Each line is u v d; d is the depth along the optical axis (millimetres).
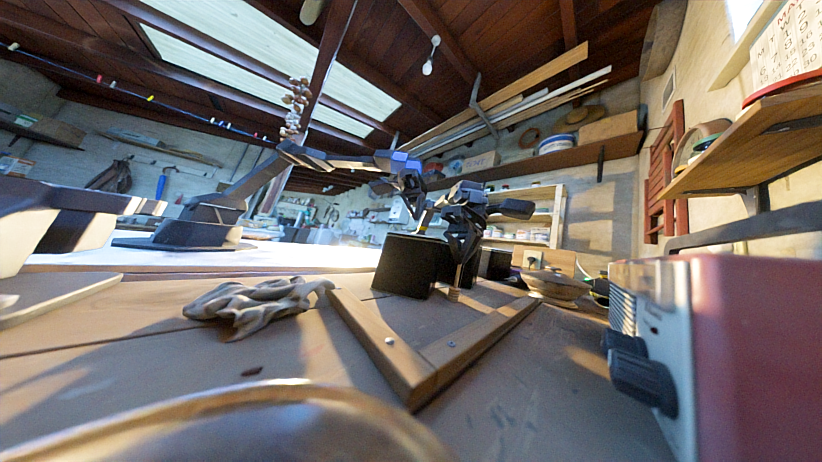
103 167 1818
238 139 2423
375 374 103
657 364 85
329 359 110
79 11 1015
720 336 66
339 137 2290
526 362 136
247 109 1893
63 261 207
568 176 1504
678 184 362
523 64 1299
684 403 70
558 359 146
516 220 1611
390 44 1171
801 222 81
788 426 54
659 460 78
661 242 758
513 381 113
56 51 1265
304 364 103
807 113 185
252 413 52
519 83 1106
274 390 56
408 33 1101
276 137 2525
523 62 1283
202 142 2270
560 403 101
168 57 1349
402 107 1809
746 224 108
